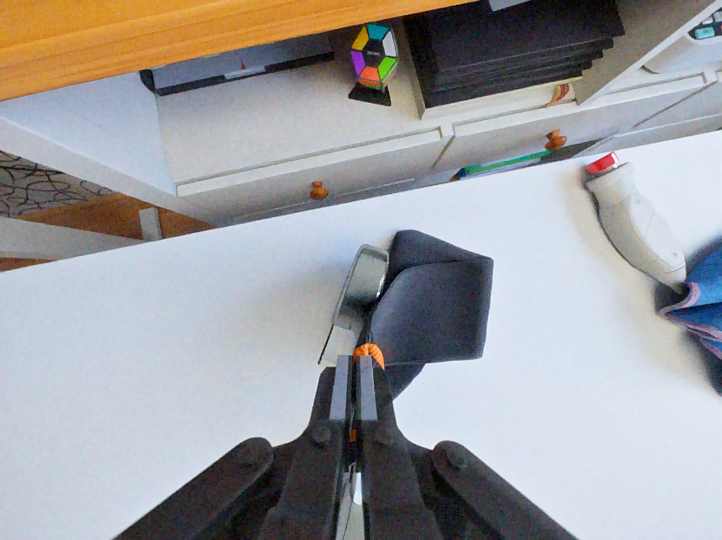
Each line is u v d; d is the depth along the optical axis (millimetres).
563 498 219
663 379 226
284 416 223
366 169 391
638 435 223
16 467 220
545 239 233
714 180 237
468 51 270
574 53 285
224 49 140
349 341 178
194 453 221
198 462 221
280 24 133
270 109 347
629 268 232
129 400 224
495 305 230
